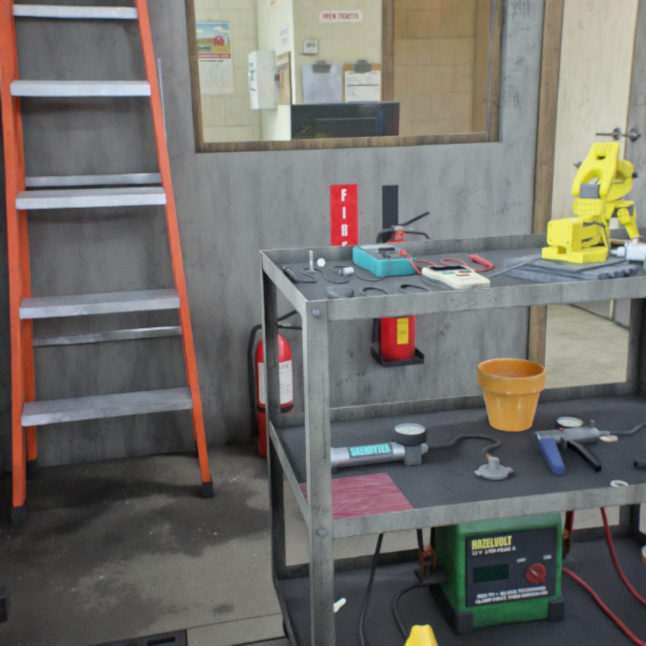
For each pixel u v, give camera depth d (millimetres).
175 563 2243
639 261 1665
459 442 1724
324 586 1370
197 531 2405
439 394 3145
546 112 2964
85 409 2509
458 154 2947
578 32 4696
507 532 1677
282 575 1910
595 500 1446
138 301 2511
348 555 2256
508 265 1556
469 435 1740
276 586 1855
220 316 2894
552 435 1678
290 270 1607
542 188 3027
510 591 1707
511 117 2958
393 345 2911
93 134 2672
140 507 2562
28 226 2694
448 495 1492
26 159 2648
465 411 1897
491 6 2920
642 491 1462
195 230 2808
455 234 3013
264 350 1763
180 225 2794
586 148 4687
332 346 3009
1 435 2827
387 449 1605
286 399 2839
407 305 1292
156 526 2443
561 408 1906
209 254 2837
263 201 2835
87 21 2597
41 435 2856
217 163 2774
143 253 2789
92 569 2232
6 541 2397
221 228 2826
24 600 2110
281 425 1827
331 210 2892
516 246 1850
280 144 2846
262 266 1707
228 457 2905
